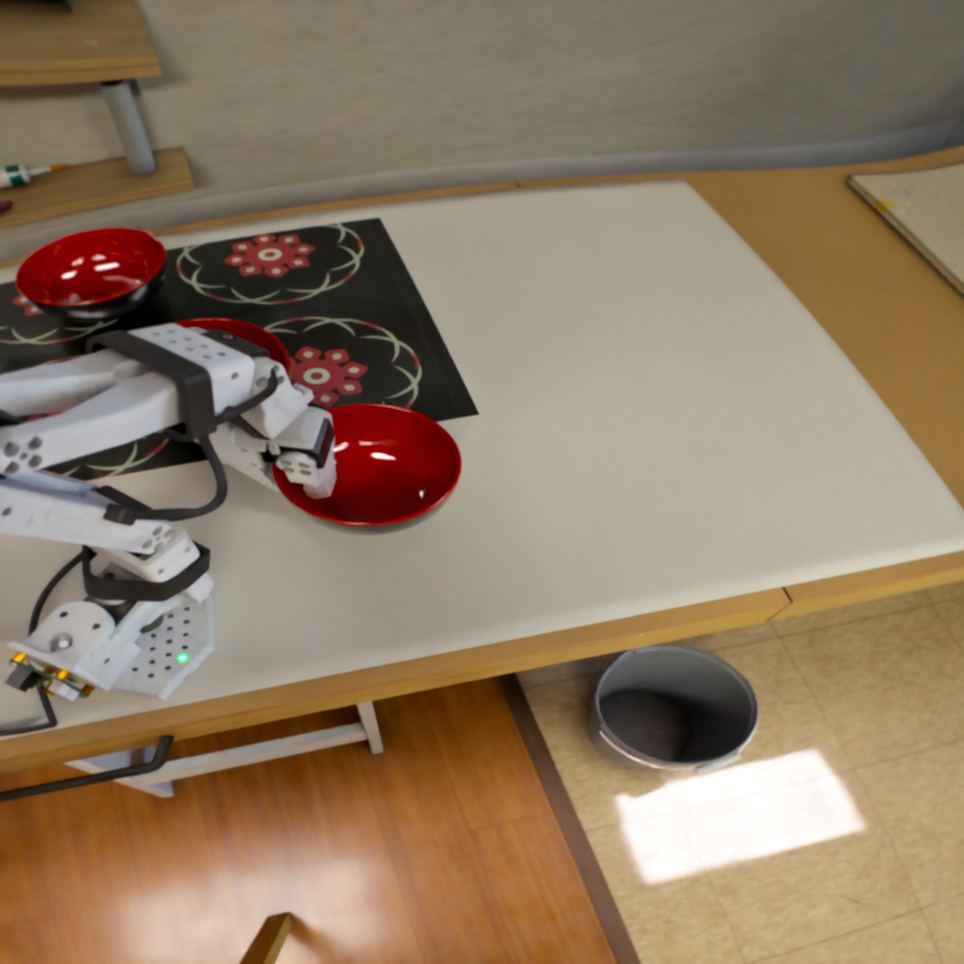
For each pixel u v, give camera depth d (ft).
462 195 2.355
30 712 1.644
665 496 1.885
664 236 2.286
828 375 2.056
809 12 5.469
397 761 4.416
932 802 4.336
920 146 6.704
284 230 2.275
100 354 1.155
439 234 2.269
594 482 1.901
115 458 1.914
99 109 4.902
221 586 1.773
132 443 1.933
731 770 4.413
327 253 2.225
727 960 3.985
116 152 5.260
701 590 1.780
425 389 2.012
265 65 4.863
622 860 4.202
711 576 1.795
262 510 1.859
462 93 5.381
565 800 4.327
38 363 2.045
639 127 5.988
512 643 1.722
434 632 1.730
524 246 2.250
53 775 4.364
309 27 4.715
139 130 4.801
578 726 4.512
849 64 5.865
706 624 1.795
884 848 4.228
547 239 2.265
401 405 1.990
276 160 5.712
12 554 1.803
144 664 1.639
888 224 2.375
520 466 1.918
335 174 5.993
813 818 4.302
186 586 1.530
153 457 1.916
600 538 1.835
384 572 1.792
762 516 1.864
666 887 4.145
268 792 4.337
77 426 1.021
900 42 5.873
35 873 4.137
